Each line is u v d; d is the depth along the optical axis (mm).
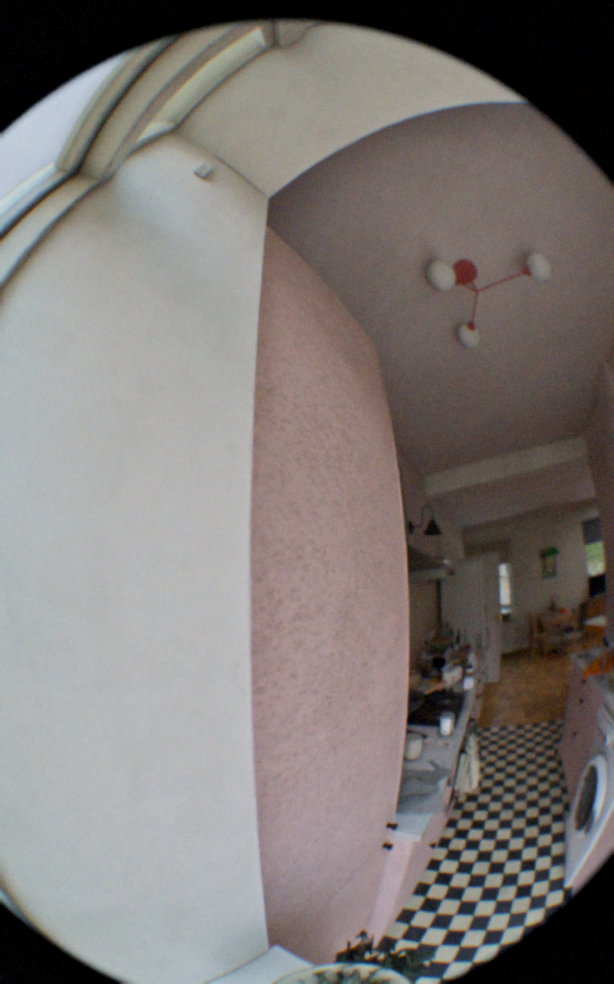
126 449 171
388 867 483
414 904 496
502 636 4711
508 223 531
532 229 484
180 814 140
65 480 136
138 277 181
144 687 153
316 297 585
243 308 284
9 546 104
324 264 996
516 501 4188
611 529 1404
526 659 3897
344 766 394
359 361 707
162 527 186
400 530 716
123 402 171
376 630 533
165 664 168
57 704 107
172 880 106
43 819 65
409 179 536
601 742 449
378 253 906
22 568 109
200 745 171
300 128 234
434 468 3074
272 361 405
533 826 598
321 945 216
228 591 220
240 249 298
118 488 164
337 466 500
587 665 1027
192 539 203
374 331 1364
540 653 3877
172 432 201
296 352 463
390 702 558
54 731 99
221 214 278
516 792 1025
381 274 1011
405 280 1017
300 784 311
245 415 263
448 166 419
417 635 2395
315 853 299
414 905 488
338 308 684
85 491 146
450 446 2550
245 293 291
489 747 1821
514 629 4917
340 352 616
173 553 189
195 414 219
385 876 471
